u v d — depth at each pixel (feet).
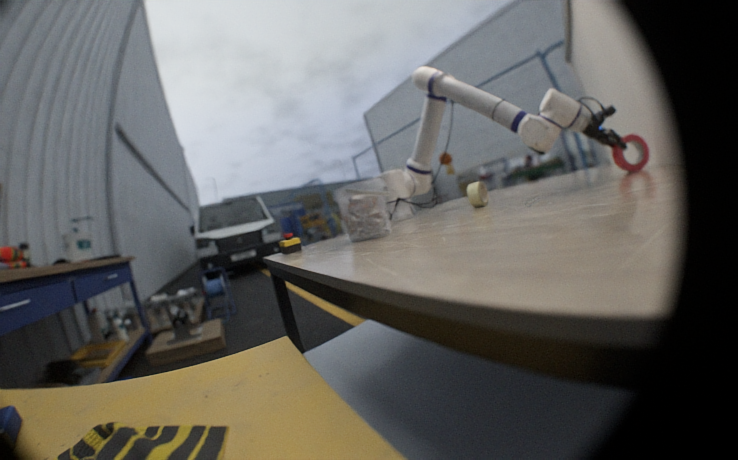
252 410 0.720
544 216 0.852
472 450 0.655
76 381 1.671
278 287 2.658
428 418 1.091
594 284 0.221
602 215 0.452
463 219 1.736
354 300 1.028
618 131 1.076
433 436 0.908
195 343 4.053
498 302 0.385
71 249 3.301
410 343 2.220
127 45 7.783
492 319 0.385
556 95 1.145
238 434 0.573
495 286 0.461
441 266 0.785
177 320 4.268
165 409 0.690
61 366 1.631
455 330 0.517
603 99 1.204
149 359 3.491
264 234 14.685
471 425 0.851
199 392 0.855
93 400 0.624
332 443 0.496
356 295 1.004
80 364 2.061
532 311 0.294
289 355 1.177
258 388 0.883
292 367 1.042
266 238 14.684
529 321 0.297
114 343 3.136
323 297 1.365
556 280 0.327
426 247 1.178
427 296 0.583
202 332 4.605
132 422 0.551
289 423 0.625
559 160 9.927
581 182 1.291
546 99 1.253
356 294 0.951
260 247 14.213
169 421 0.611
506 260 0.582
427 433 0.956
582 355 0.179
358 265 1.222
